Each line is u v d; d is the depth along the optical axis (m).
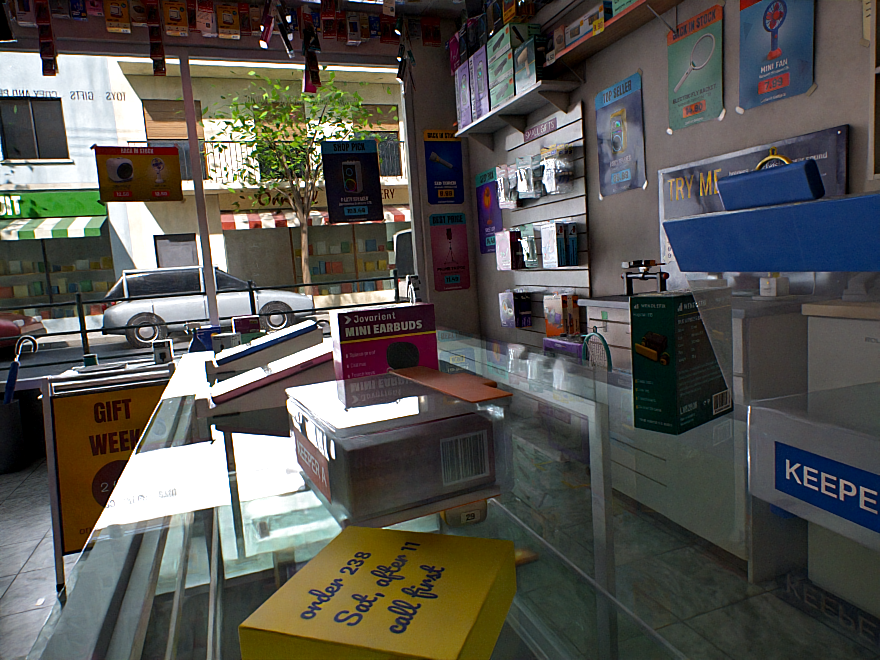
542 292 3.739
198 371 0.992
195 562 2.292
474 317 4.771
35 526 2.752
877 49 1.506
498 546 0.236
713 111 2.348
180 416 0.689
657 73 2.621
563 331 3.304
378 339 0.498
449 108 4.551
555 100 3.245
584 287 3.323
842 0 1.840
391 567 0.225
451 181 4.602
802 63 1.980
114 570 0.302
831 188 1.918
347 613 0.197
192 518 2.645
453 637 0.181
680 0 2.427
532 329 3.921
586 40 2.811
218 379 3.625
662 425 0.432
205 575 2.186
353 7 4.178
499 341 4.467
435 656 0.173
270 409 3.747
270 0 2.891
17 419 3.634
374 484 0.304
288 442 3.814
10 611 2.036
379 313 0.497
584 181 3.195
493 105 3.674
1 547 2.552
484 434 0.331
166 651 1.755
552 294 3.627
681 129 2.523
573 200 3.310
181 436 0.589
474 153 4.528
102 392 2.281
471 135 4.151
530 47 3.183
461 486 0.327
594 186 3.143
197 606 1.983
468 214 4.678
